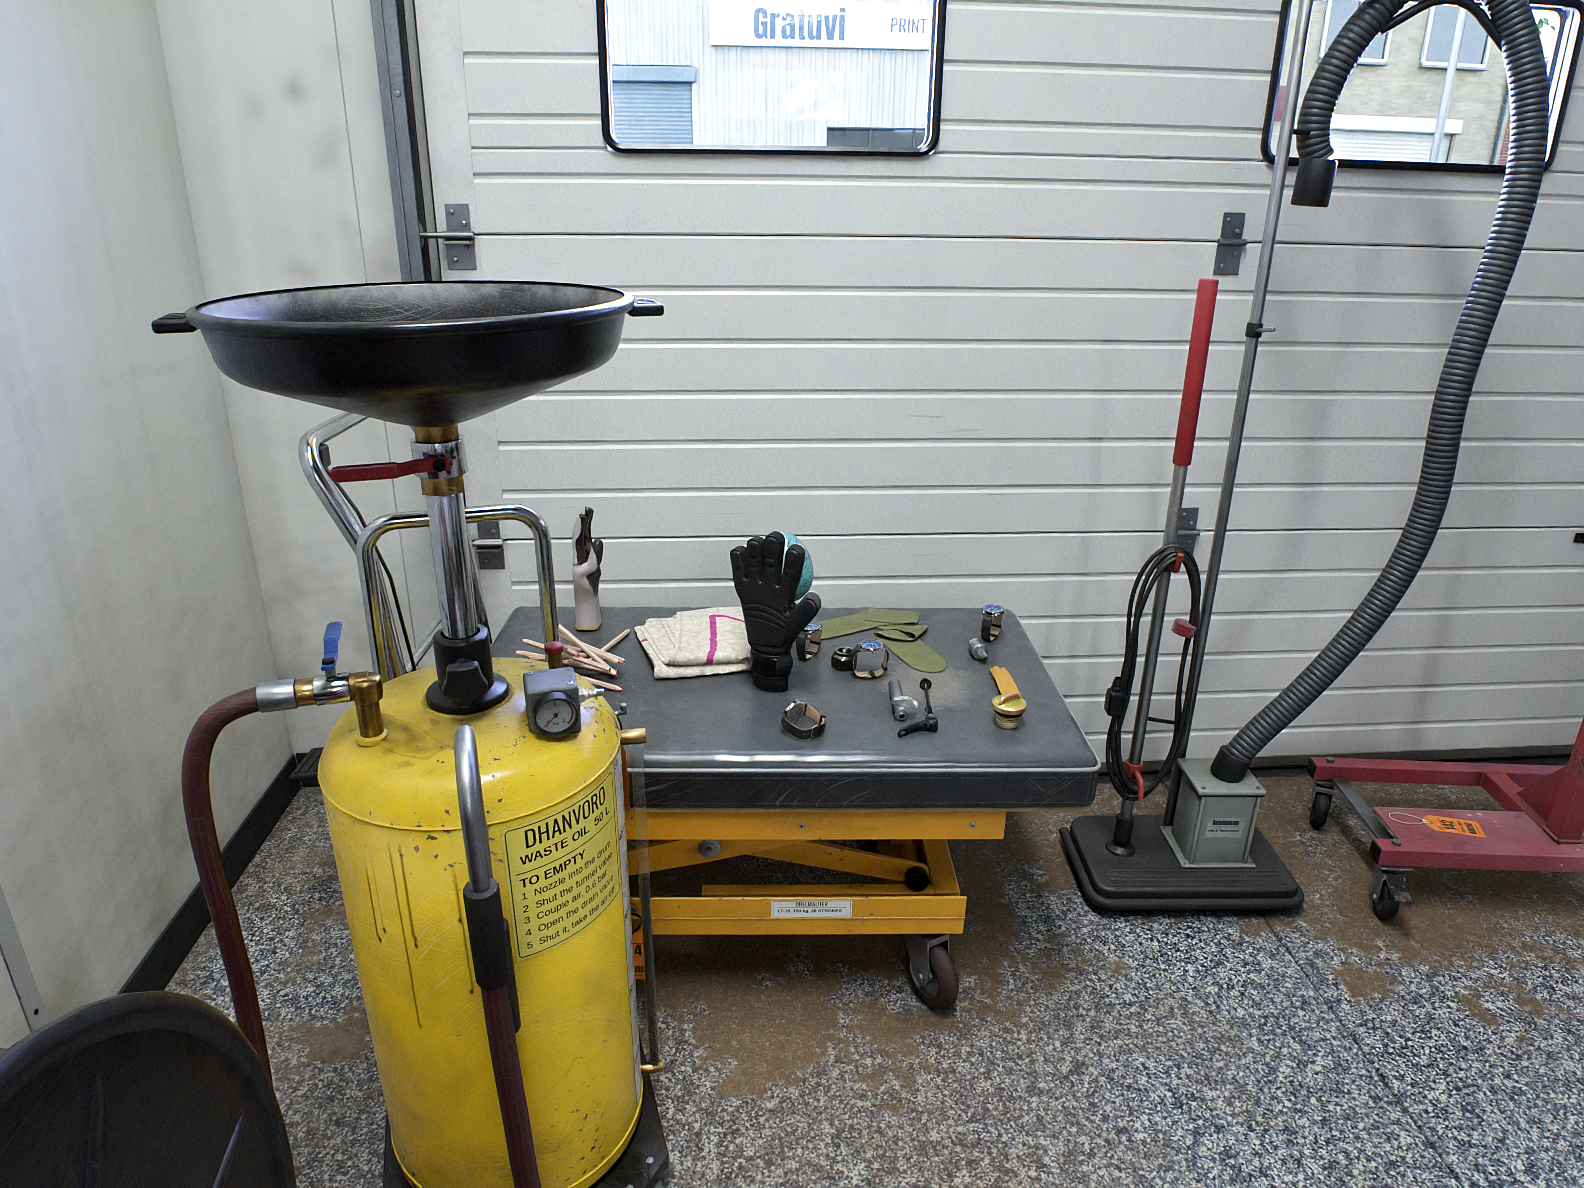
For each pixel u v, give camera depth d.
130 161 1.635
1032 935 1.853
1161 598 1.792
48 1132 0.434
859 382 1.983
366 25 1.743
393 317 1.117
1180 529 2.143
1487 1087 1.522
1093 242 1.914
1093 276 1.938
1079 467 2.079
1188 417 1.669
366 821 0.992
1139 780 1.889
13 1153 0.411
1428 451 1.698
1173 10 1.777
